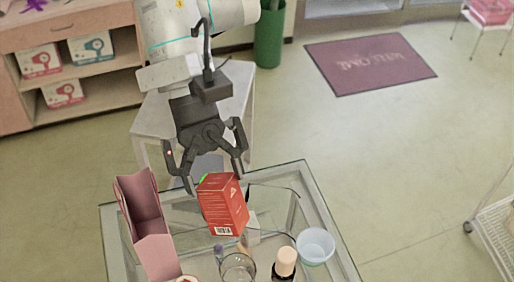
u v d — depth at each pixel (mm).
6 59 1941
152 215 1039
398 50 3171
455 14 3608
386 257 1996
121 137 2425
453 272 1936
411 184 2312
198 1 698
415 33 3374
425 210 2195
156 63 603
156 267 880
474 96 2879
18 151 2290
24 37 1877
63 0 1912
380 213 2174
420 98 2814
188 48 616
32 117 2313
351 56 3068
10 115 2181
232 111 1541
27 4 1894
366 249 2026
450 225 2131
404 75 2964
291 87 2801
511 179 2363
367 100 2762
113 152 2345
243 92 1612
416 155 2461
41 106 2426
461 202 2237
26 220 1981
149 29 611
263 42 2746
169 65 596
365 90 2824
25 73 2132
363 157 2430
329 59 3025
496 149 2531
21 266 1796
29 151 2298
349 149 2466
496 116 2750
